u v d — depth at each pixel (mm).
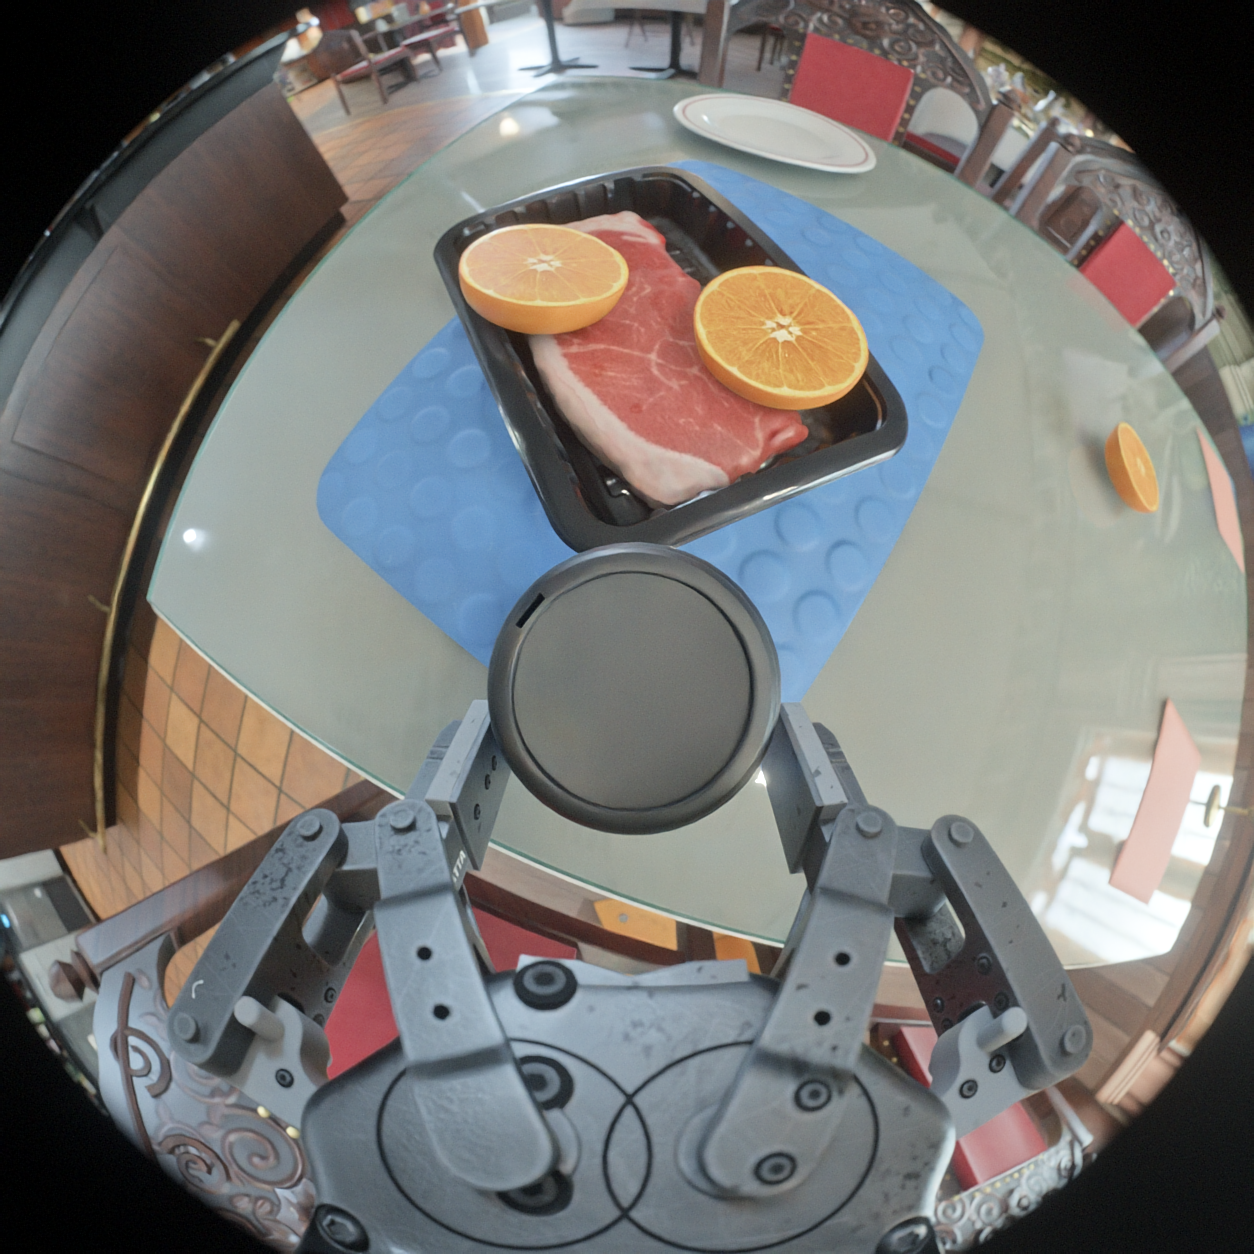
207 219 521
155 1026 77
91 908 970
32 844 423
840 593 196
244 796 965
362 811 428
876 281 207
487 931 318
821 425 200
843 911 51
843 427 193
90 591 760
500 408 167
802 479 158
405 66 1066
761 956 466
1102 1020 434
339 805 402
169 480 1017
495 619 201
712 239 193
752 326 149
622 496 202
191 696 990
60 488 519
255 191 602
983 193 521
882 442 157
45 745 578
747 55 1183
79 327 320
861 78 185
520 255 147
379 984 215
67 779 683
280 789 963
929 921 66
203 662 994
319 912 69
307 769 961
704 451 179
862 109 241
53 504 505
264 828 957
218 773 972
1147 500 162
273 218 764
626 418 179
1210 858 344
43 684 579
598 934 388
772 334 148
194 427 1032
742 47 1208
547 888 925
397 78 1327
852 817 72
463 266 139
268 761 967
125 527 860
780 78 1134
